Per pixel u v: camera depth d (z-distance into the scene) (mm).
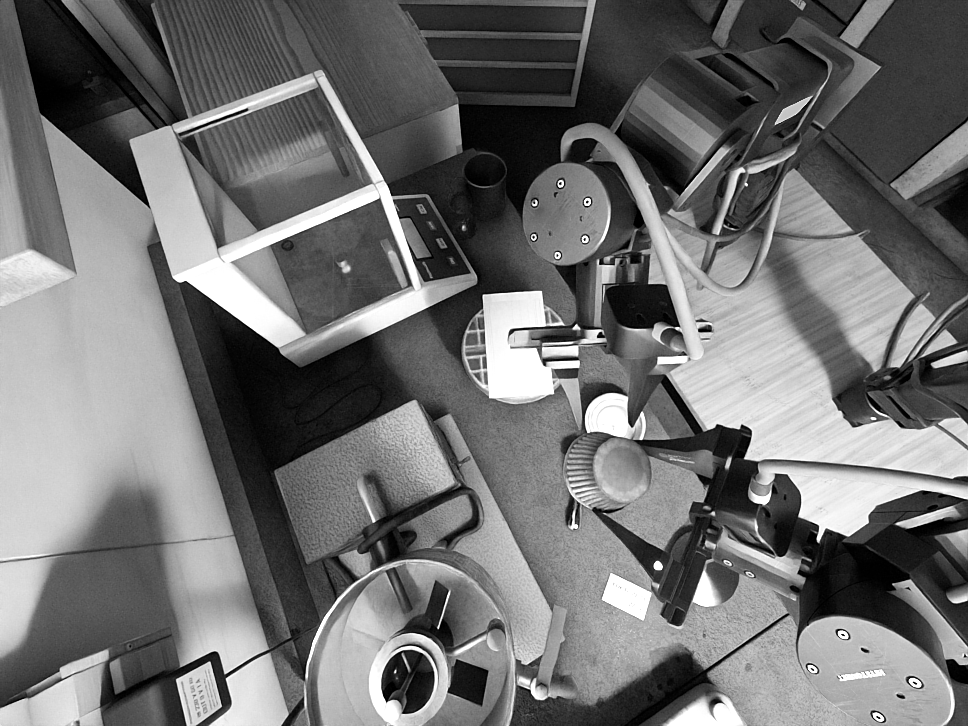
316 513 462
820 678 235
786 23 1873
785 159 371
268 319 572
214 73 1080
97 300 527
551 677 393
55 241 194
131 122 1611
